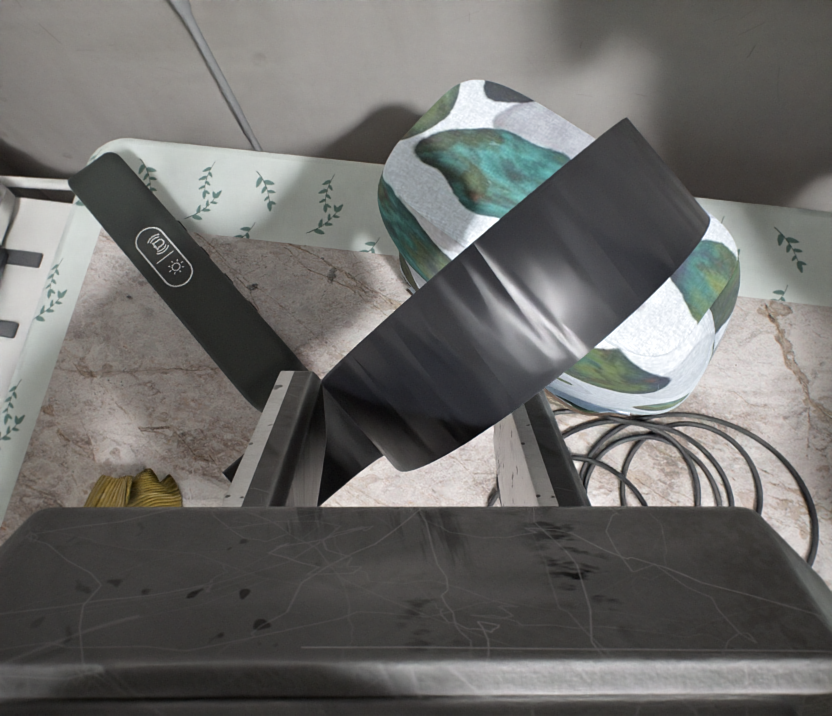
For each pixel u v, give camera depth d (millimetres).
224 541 77
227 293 350
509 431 128
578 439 400
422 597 70
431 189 284
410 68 453
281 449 113
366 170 465
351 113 513
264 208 462
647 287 103
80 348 440
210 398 423
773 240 429
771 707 63
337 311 435
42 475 416
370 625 67
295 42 447
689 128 464
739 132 460
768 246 428
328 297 439
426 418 112
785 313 414
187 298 350
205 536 77
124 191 373
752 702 63
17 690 62
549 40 408
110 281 453
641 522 80
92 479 413
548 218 102
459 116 296
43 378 436
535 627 67
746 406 399
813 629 67
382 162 573
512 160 288
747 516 81
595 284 102
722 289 269
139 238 363
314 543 77
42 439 423
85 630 66
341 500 399
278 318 437
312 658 64
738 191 527
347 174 465
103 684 63
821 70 395
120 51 487
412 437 117
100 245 462
